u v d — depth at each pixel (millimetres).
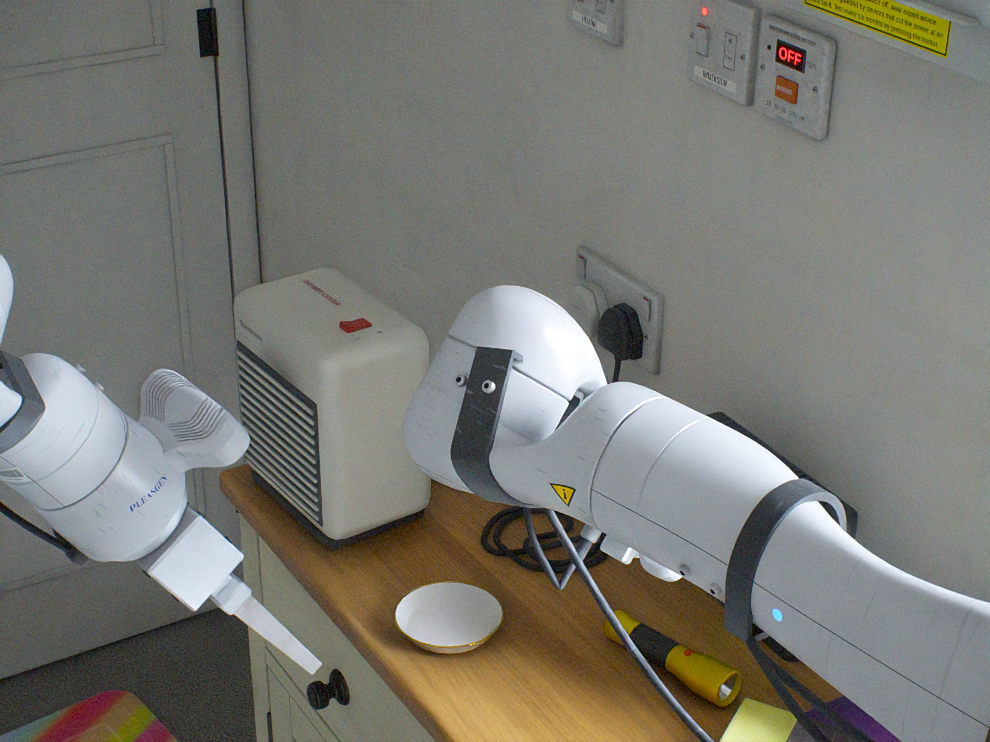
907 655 653
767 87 1443
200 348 2629
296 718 1773
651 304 1683
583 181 1756
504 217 1919
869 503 1480
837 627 676
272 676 1809
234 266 2596
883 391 1428
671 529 736
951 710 642
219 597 979
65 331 2494
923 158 1320
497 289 828
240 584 978
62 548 952
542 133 1803
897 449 1430
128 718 2609
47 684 2690
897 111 1332
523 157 1850
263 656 1816
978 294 1304
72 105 2356
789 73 1414
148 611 2786
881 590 662
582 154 1745
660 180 1635
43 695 2666
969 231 1296
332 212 2335
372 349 1537
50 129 2353
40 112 2336
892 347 1404
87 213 2435
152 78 2402
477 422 798
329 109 2260
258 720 1889
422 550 1624
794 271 1492
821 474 1529
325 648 1642
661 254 1665
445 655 1481
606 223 1737
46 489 889
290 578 1681
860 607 667
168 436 947
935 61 1162
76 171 2399
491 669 1464
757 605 709
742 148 1513
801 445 1544
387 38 2063
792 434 1552
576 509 780
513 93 1835
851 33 1355
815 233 1454
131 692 2674
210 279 2588
